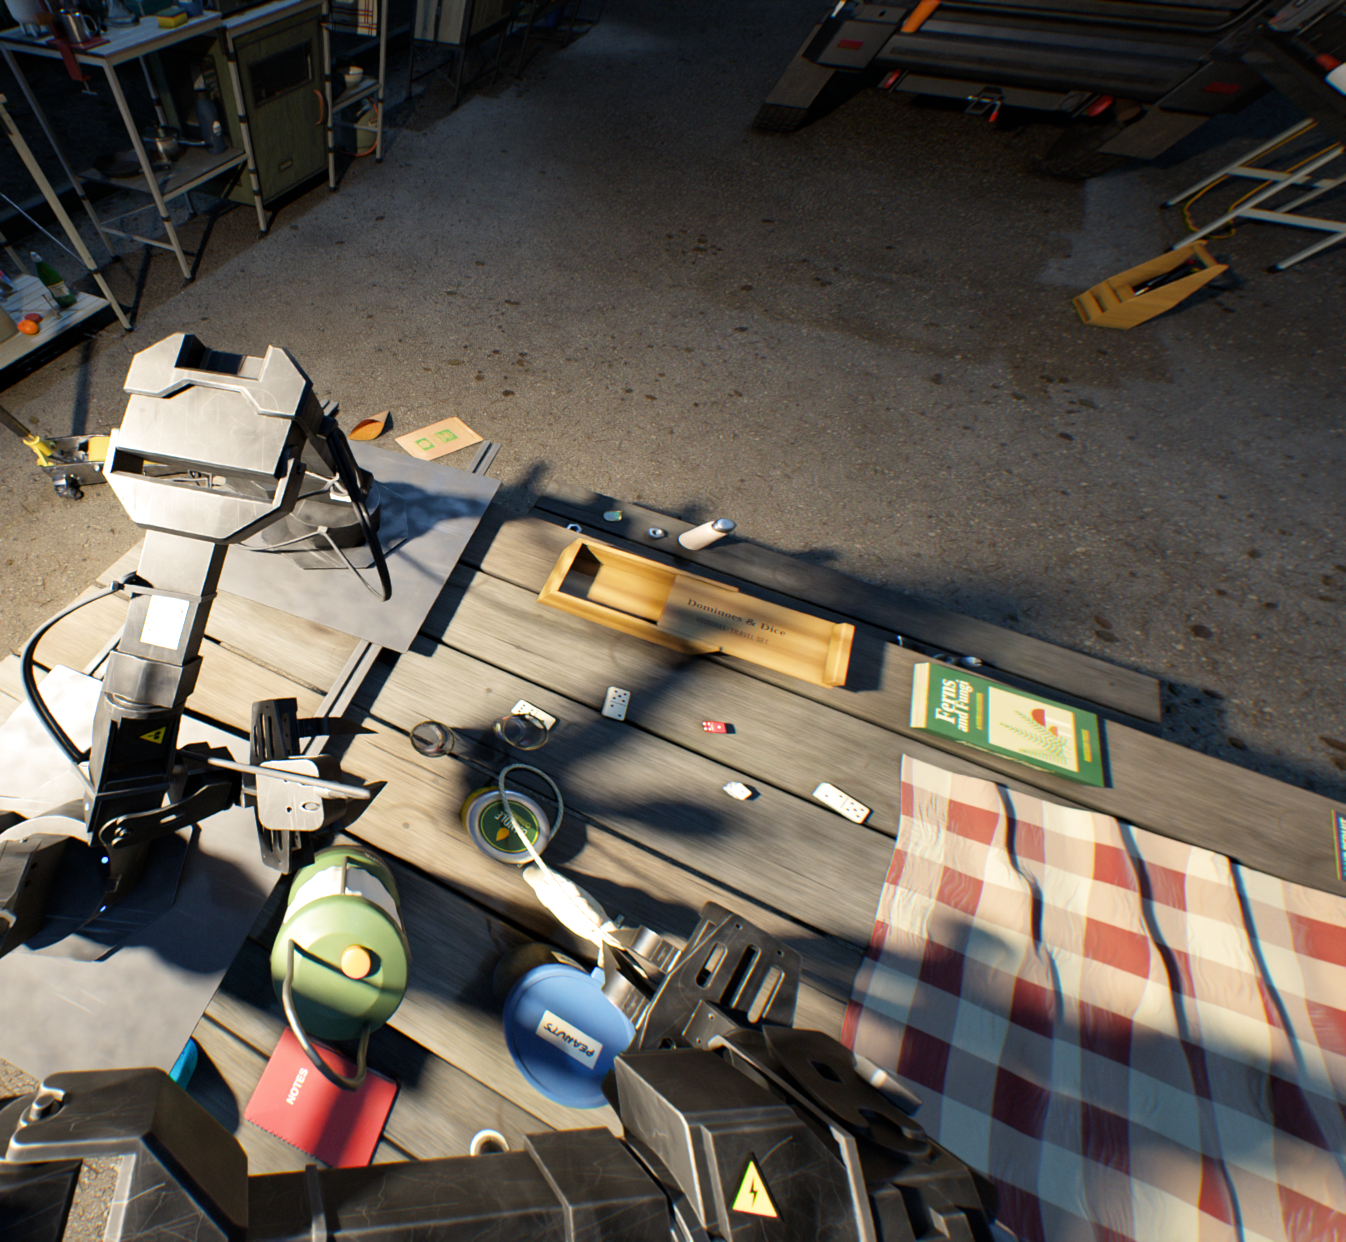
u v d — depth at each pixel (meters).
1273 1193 0.381
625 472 1.659
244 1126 0.608
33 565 1.495
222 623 0.629
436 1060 0.636
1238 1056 0.418
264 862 0.337
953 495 1.600
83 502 1.614
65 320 1.834
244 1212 0.129
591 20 4.024
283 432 0.230
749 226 2.441
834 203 2.547
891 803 0.519
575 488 1.103
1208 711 1.251
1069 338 1.990
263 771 0.267
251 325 2.076
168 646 0.263
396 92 3.343
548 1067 0.375
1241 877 0.483
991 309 2.090
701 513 1.572
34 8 1.473
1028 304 2.105
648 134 2.980
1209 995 0.438
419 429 1.766
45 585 1.460
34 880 0.367
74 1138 0.126
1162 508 1.567
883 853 0.497
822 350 1.966
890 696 0.576
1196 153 2.796
